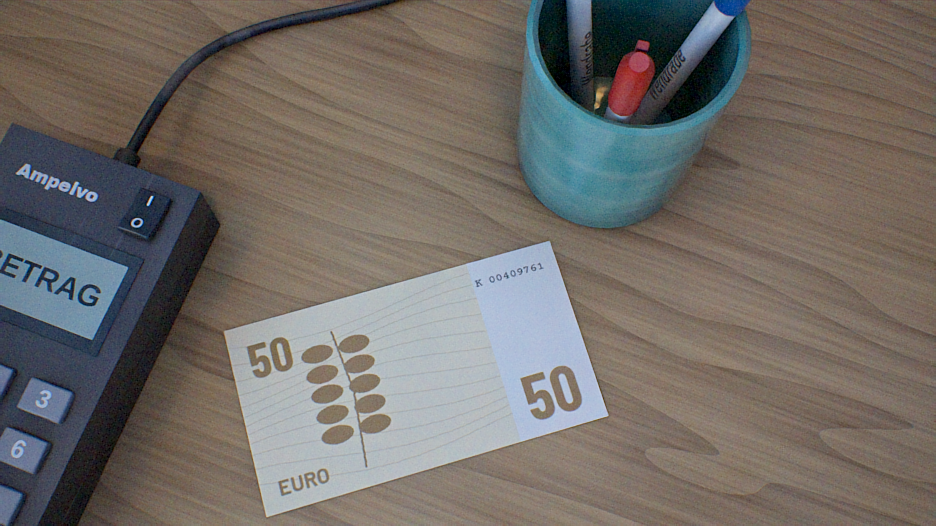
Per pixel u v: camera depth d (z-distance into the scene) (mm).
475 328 438
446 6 487
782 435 426
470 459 422
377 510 415
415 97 472
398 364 433
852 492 419
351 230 452
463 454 422
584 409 428
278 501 415
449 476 420
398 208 455
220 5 485
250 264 446
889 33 484
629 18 424
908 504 418
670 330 439
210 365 433
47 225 408
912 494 419
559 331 438
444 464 421
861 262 449
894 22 486
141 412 426
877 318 442
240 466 420
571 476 420
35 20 482
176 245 409
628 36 436
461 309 440
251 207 455
